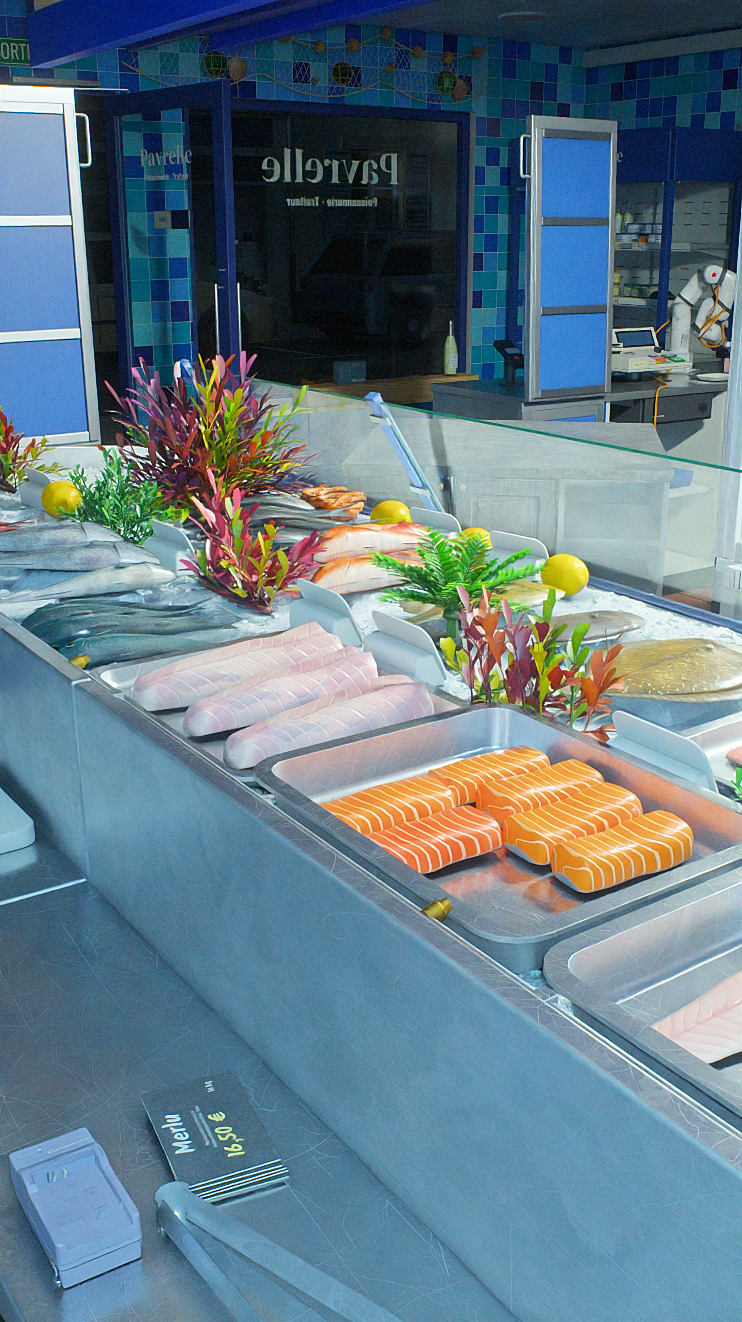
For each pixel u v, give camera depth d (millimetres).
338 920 780
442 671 1258
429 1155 741
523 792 955
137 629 1356
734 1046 690
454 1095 705
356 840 858
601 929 748
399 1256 734
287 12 2456
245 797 883
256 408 2197
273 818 852
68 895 1139
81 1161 761
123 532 1780
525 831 903
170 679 1192
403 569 1447
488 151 7336
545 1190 648
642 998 748
